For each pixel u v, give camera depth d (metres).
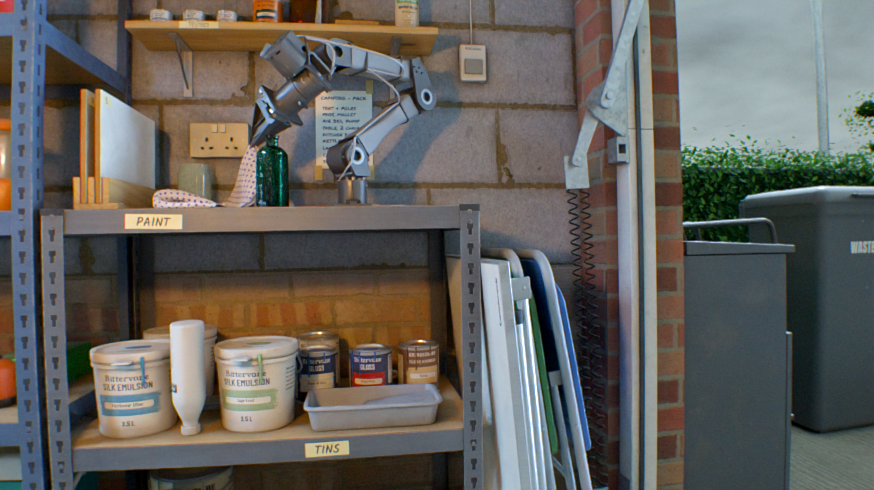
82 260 1.359
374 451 1.020
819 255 2.102
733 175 3.118
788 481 1.498
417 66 1.280
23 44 0.925
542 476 0.987
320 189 1.450
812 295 2.137
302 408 1.183
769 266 1.484
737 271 1.469
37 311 0.938
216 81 1.409
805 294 2.173
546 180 1.543
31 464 0.925
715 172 3.105
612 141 1.346
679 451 1.426
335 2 1.456
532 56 1.538
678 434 1.426
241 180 1.144
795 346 2.237
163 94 1.389
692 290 1.448
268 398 1.035
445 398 1.246
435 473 1.487
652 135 1.340
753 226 2.452
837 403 2.146
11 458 1.046
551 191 1.545
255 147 1.156
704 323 1.453
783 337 1.491
